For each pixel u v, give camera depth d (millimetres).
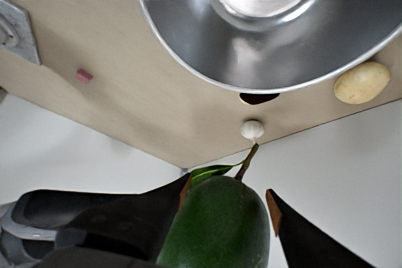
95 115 731
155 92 512
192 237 116
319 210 369
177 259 114
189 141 716
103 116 721
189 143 730
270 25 286
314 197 388
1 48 520
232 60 295
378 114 362
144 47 392
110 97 592
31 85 655
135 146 914
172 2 244
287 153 498
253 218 125
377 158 331
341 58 218
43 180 716
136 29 360
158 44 376
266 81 276
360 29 205
